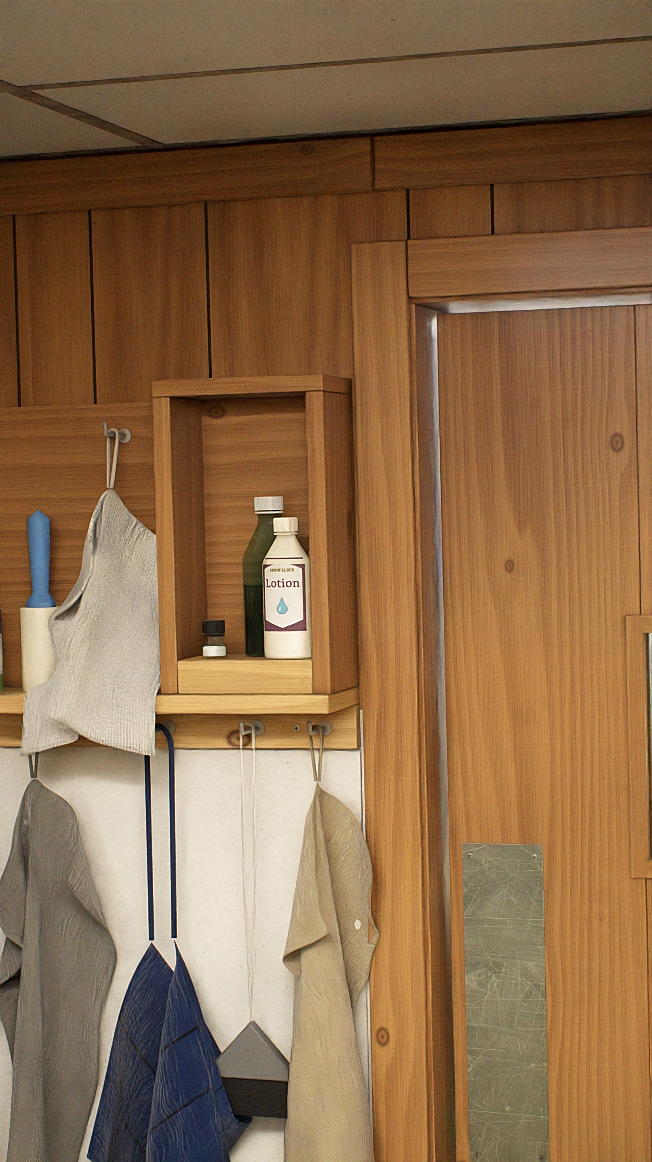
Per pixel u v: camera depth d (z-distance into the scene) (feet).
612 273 8.810
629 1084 9.209
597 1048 9.239
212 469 9.304
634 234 8.780
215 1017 9.421
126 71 7.679
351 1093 8.968
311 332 9.202
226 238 9.285
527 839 9.283
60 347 9.509
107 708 9.000
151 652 9.174
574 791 9.220
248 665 8.906
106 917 9.537
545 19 6.906
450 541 9.318
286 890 9.311
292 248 9.209
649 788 9.260
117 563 9.240
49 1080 9.542
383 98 8.296
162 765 9.438
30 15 6.713
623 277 8.799
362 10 6.704
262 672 8.891
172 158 9.293
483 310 9.505
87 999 9.576
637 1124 9.207
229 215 9.277
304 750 9.263
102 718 8.992
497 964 9.336
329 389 8.854
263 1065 9.154
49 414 9.493
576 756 9.211
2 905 9.284
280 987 9.336
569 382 9.153
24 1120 9.237
